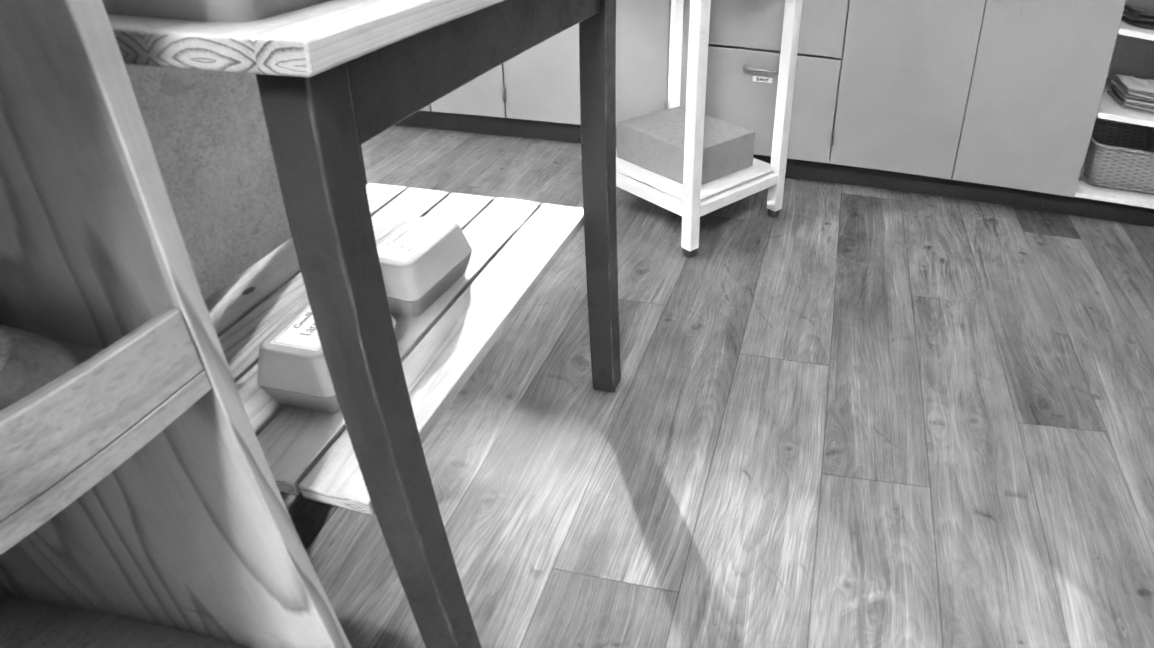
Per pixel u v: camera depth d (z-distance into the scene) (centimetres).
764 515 112.1
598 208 116.1
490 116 240.5
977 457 127.4
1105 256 205.2
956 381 147.0
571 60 228.0
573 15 90.2
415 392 76.7
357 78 48.5
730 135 191.1
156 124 84.1
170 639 67.6
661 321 157.1
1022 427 135.5
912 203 225.4
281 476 63.3
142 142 39.5
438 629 71.5
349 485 63.7
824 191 227.4
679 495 114.1
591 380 137.3
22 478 34.9
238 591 62.4
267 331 82.8
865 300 172.1
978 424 135.5
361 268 51.0
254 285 91.3
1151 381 151.6
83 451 38.0
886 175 231.3
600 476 115.9
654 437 125.4
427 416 73.6
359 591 90.5
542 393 132.5
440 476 111.4
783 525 110.6
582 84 106.2
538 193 208.9
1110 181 226.5
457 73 63.3
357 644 83.6
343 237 48.2
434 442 117.9
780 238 196.5
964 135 215.7
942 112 213.1
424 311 90.4
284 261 97.5
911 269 187.6
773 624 94.6
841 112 216.9
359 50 44.1
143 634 67.6
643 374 140.5
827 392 140.7
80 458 37.9
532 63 229.8
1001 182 221.5
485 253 105.0
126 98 38.1
